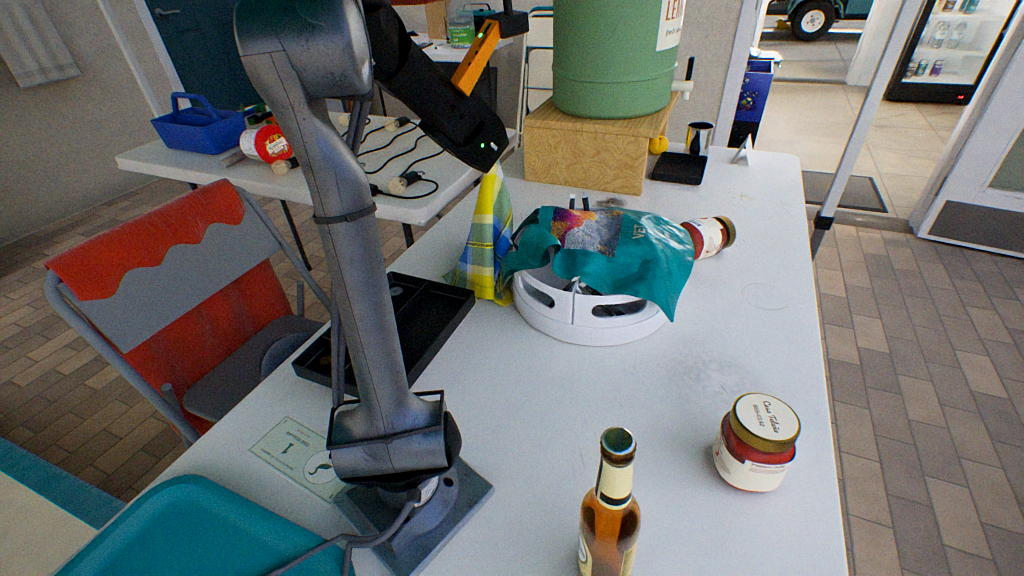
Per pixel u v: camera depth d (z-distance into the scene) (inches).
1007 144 73.53
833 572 17.93
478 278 31.51
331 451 17.03
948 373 61.65
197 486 21.43
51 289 32.36
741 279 32.84
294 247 96.80
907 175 107.98
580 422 24.02
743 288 32.03
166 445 59.18
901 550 44.94
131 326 35.62
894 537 45.91
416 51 21.95
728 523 19.60
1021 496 48.41
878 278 78.34
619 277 27.19
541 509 20.50
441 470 18.76
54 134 108.16
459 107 24.24
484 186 29.49
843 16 223.48
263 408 25.87
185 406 40.93
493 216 31.14
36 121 104.87
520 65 124.55
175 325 40.27
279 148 54.26
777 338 28.05
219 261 41.41
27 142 104.23
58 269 32.54
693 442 22.74
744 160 49.02
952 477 50.41
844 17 223.54
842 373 62.60
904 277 78.18
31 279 92.36
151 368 38.85
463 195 112.10
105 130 116.93
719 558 18.54
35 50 99.45
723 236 33.63
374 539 18.05
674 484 21.09
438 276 35.12
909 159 114.80
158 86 125.69
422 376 27.14
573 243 28.59
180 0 126.66
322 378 24.73
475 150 26.32
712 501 20.38
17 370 71.68
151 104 91.08
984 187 77.72
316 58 11.88
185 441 43.37
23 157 104.14
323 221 13.94
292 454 23.36
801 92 162.97
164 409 36.53
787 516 19.70
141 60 120.87
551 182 46.73
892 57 42.89
